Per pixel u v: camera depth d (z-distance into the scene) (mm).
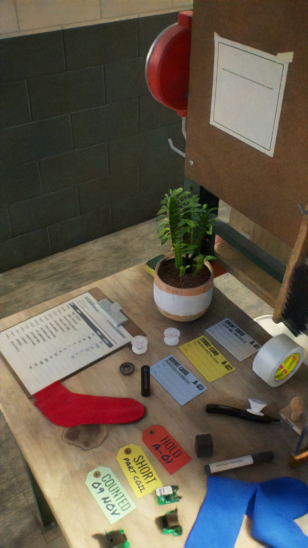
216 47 1113
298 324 1125
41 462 988
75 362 1180
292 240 1124
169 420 1063
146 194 3122
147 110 2794
